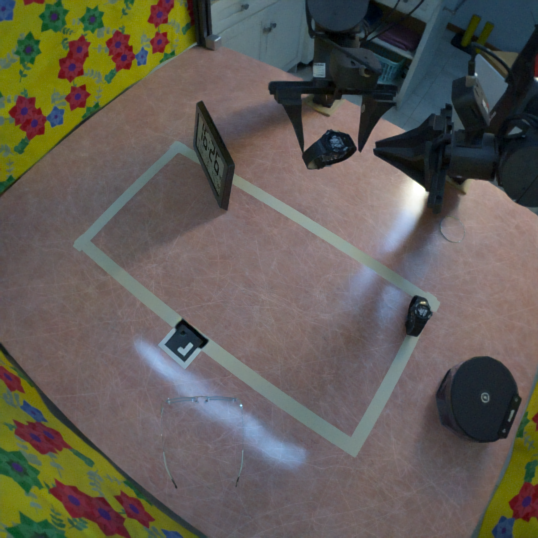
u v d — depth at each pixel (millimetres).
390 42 1886
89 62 731
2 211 697
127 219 707
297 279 674
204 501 493
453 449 548
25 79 612
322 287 670
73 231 686
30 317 599
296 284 669
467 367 554
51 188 731
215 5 1244
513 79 275
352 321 644
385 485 519
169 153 791
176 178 760
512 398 529
